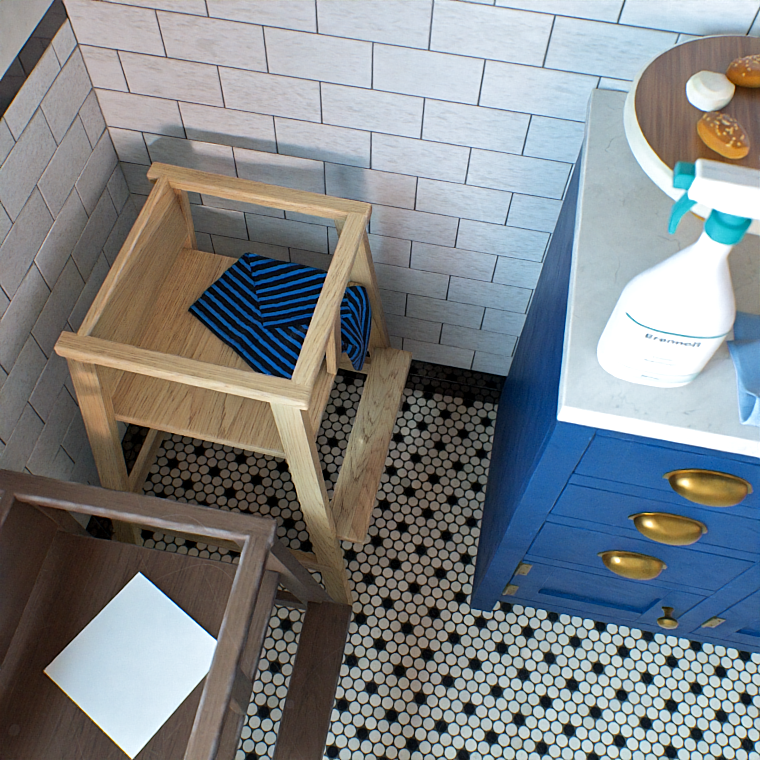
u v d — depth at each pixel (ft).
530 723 4.883
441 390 6.002
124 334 3.804
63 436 4.455
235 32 3.613
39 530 3.307
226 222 4.794
